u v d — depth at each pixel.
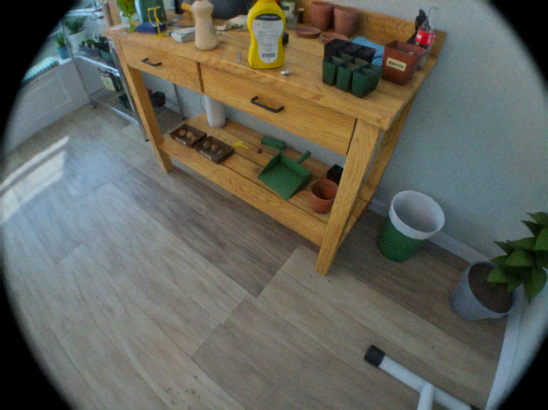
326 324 1.077
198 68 0.828
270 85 0.658
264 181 1.295
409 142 1.111
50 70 1.769
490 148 0.911
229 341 1.019
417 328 1.070
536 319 0.878
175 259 1.243
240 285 1.174
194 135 1.520
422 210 1.212
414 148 1.114
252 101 0.728
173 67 0.893
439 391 0.860
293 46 0.791
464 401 0.873
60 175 1.588
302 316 1.095
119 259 1.225
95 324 1.018
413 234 1.056
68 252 1.230
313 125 0.695
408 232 1.066
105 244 1.274
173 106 1.894
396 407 0.876
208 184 1.574
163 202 1.470
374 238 1.366
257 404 0.879
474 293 0.977
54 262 1.187
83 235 1.301
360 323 1.083
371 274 1.232
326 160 1.475
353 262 1.270
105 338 0.986
